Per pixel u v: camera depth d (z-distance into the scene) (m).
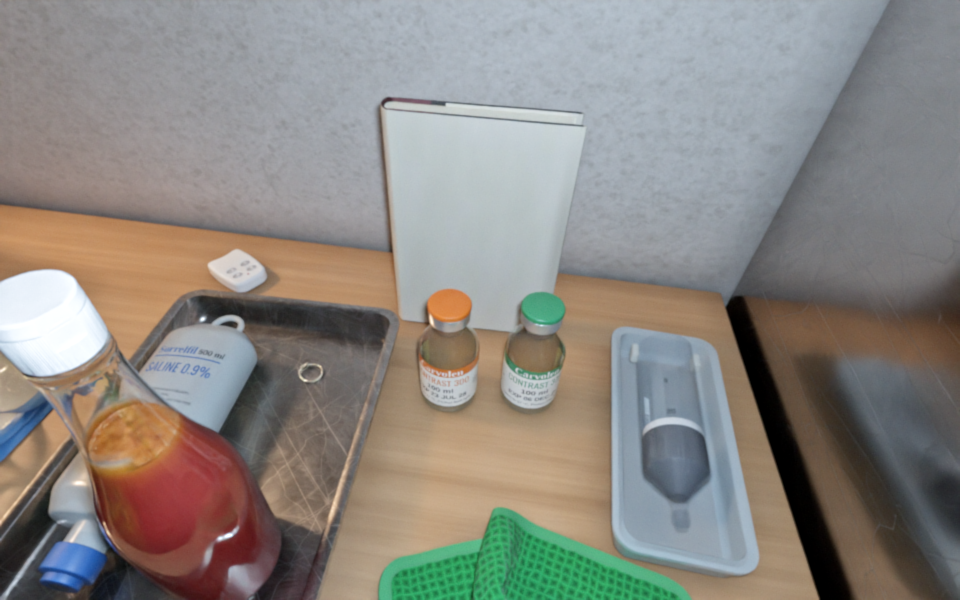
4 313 0.166
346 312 0.471
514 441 0.417
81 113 0.533
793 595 0.341
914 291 0.309
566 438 0.421
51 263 0.553
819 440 0.381
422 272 0.465
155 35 0.466
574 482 0.393
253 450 0.397
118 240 0.587
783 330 0.451
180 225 0.621
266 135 0.520
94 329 0.185
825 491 0.367
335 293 0.538
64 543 0.304
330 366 0.461
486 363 0.477
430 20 0.425
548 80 0.444
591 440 0.421
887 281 0.333
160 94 0.506
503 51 0.433
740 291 0.546
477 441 0.416
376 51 0.448
